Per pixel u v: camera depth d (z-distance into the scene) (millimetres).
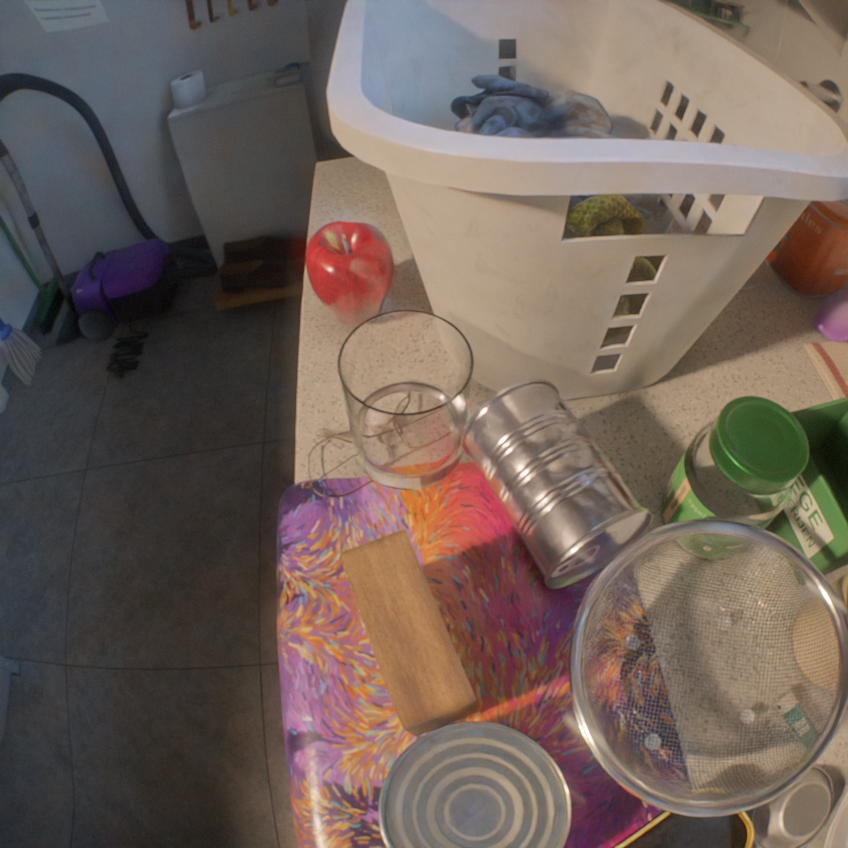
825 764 280
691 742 291
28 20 1016
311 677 314
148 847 846
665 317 349
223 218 1660
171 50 1248
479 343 378
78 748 955
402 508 383
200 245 1940
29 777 882
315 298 500
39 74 1113
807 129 300
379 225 565
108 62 1172
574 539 299
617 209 374
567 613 344
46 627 1126
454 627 338
